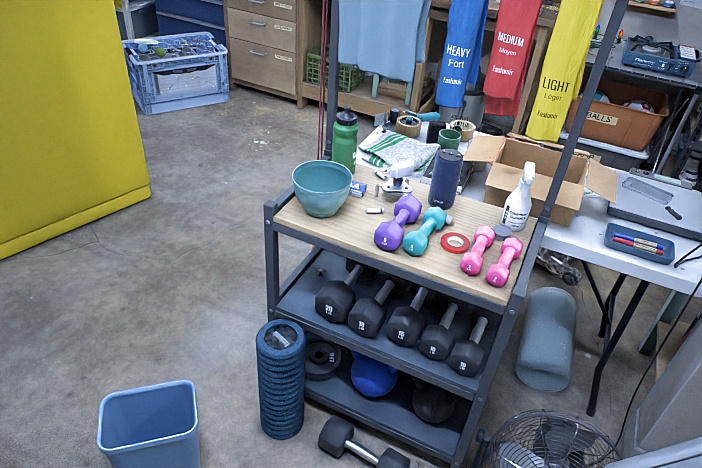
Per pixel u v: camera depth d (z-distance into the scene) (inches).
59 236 101.35
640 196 69.04
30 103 86.85
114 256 98.10
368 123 147.02
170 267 96.88
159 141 131.51
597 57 48.26
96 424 72.04
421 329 61.87
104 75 93.81
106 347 82.05
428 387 68.50
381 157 73.08
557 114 50.22
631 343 90.35
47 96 88.32
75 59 89.00
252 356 82.67
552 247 64.09
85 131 95.76
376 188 60.88
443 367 60.55
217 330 86.21
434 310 67.44
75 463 67.70
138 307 88.85
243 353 83.00
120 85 96.80
